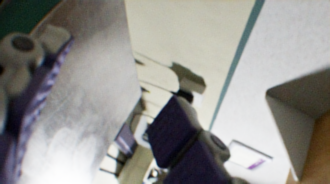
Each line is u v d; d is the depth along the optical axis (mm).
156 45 561
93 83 218
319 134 543
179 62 604
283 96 577
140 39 555
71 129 208
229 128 893
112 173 800
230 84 619
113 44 220
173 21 456
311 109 577
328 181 413
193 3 391
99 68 216
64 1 107
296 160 555
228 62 534
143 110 1081
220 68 568
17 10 116
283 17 356
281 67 482
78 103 204
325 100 520
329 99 510
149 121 1207
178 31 484
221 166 66
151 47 576
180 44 528
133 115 961
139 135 1183
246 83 587
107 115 289
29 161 143
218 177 61
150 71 704
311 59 423
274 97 597
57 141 187
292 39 396
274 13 355
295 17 346
